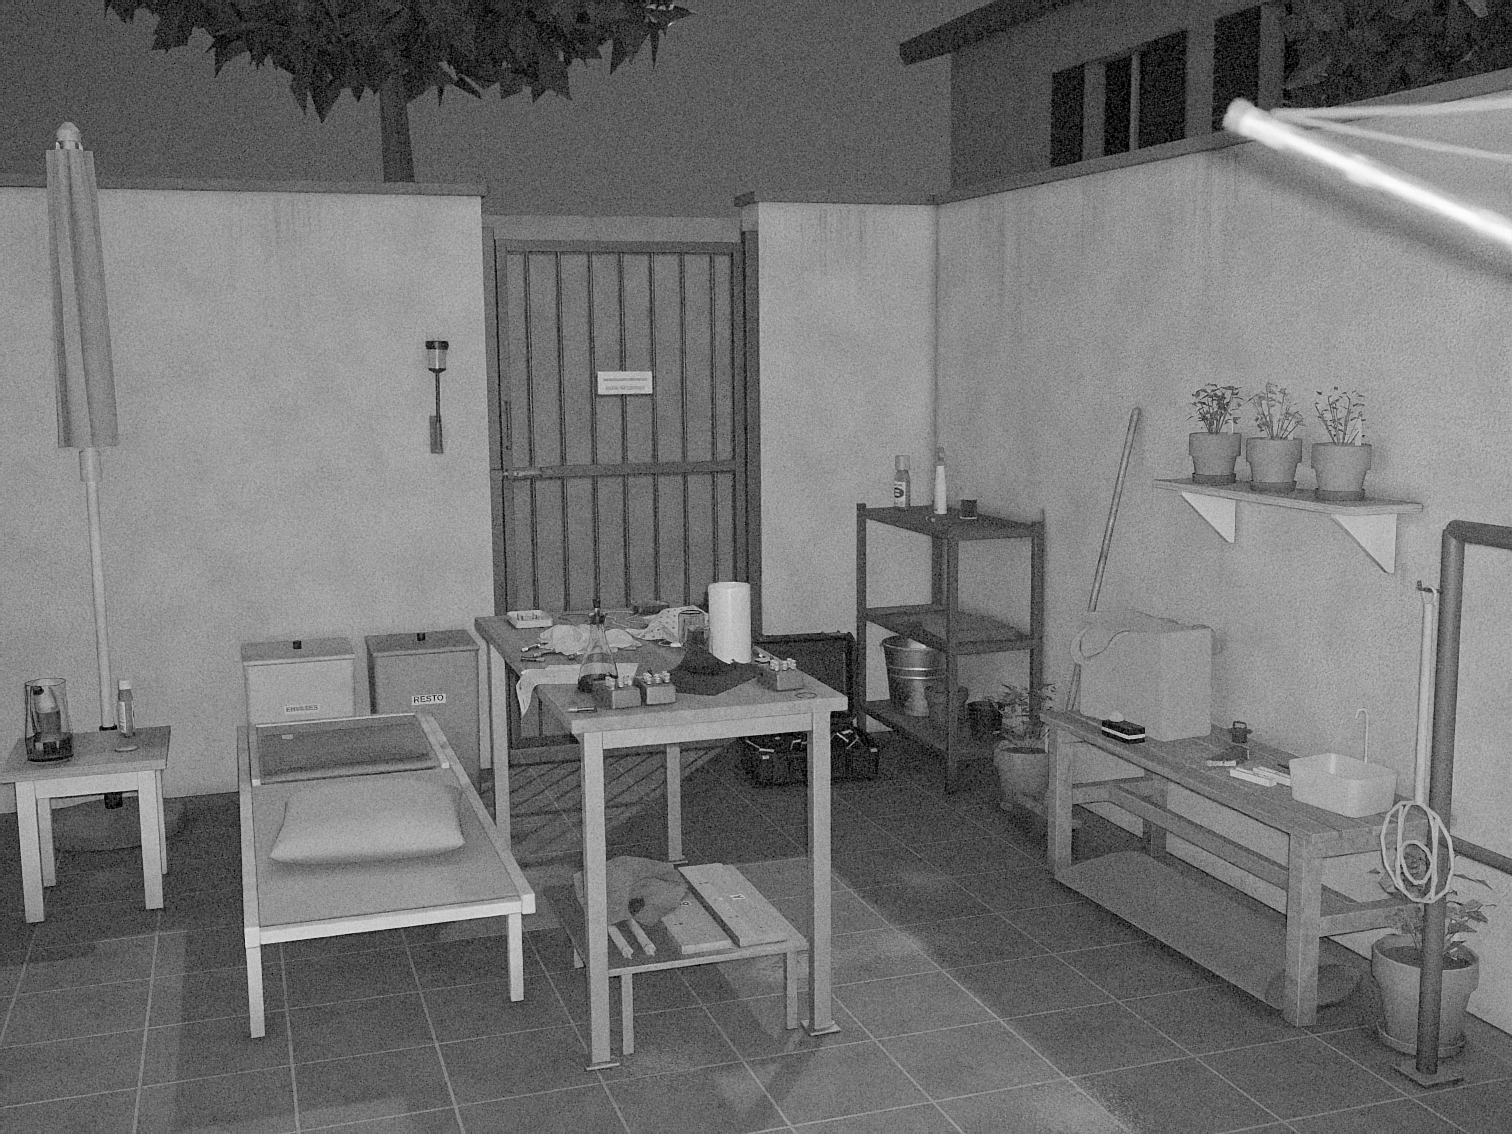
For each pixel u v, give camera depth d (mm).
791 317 5801
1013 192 5347
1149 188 4567
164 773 5305
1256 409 4147
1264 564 4150
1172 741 4147
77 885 4463
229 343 5197
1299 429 3985
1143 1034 3438
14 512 5056
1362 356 3750
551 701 3362
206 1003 3649
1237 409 4225
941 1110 3107
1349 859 3891
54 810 5194
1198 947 3771
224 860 4669
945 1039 3423
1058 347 5114
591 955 3273
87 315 4700
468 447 5488
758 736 5444
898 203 5850
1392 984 3319
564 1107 3134
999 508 5568
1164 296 4524
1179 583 4529
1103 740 4164
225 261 5160
